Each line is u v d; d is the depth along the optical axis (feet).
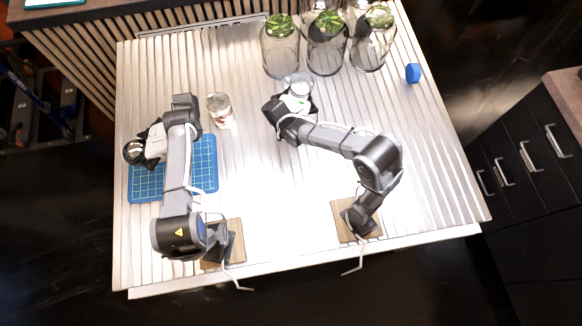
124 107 3.915
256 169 3.587
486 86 7.345
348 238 3.240
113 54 5.189
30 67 7.461
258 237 3.311
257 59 4.145
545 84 3.921
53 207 6.476
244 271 3.201
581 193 3.797
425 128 3.737
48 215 6.417
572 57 7.598
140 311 5.741
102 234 6.258
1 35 7.294
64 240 6.229
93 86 5.804
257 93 3.959
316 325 5.608
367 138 2.150
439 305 5.690
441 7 8.243
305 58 4.137
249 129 3.774
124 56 4.208
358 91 3.940
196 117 2.505
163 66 4.165
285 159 3.626
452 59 7.638
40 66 7.779
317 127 2.609
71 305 5.797
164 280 3.211
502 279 5.493
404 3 8.315
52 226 6.334
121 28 4.768
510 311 5.635
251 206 3.433
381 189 2.259
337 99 3.949
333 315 5.661
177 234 1.870
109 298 5.829
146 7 4.473
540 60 7.583
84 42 4.901
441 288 5.792
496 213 5.333
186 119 2.392
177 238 1.875
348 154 2.235
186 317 5.692
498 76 7.439
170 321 5.672
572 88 3.766
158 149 2.782
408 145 3.662
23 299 5.849
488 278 5.839
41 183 6.670
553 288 4.461
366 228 3.037
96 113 7.266
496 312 5.633
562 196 4.055
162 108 3.900
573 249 4.040
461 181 3.494
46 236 6.263
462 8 8.218
